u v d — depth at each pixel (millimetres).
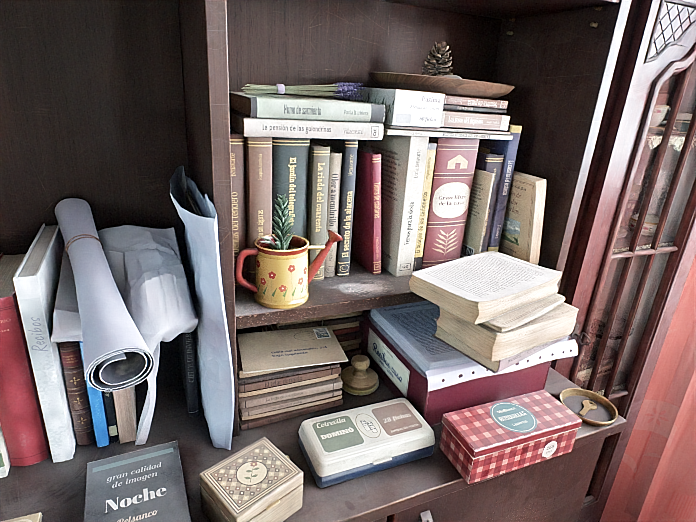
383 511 589
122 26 661
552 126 823
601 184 884
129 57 677
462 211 804
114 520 507
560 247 832
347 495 597
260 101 588
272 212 683
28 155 669
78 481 591
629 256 998
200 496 581
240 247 682
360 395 793
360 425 660
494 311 625
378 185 723
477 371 706
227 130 523
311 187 686
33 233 707
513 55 891
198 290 599
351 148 690
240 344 743
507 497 726
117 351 464
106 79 675
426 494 614
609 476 1338
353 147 691
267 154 642
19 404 576
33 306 536
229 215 559
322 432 642
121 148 715
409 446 644
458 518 689
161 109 719
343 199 717
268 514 530
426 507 645
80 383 615
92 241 613
